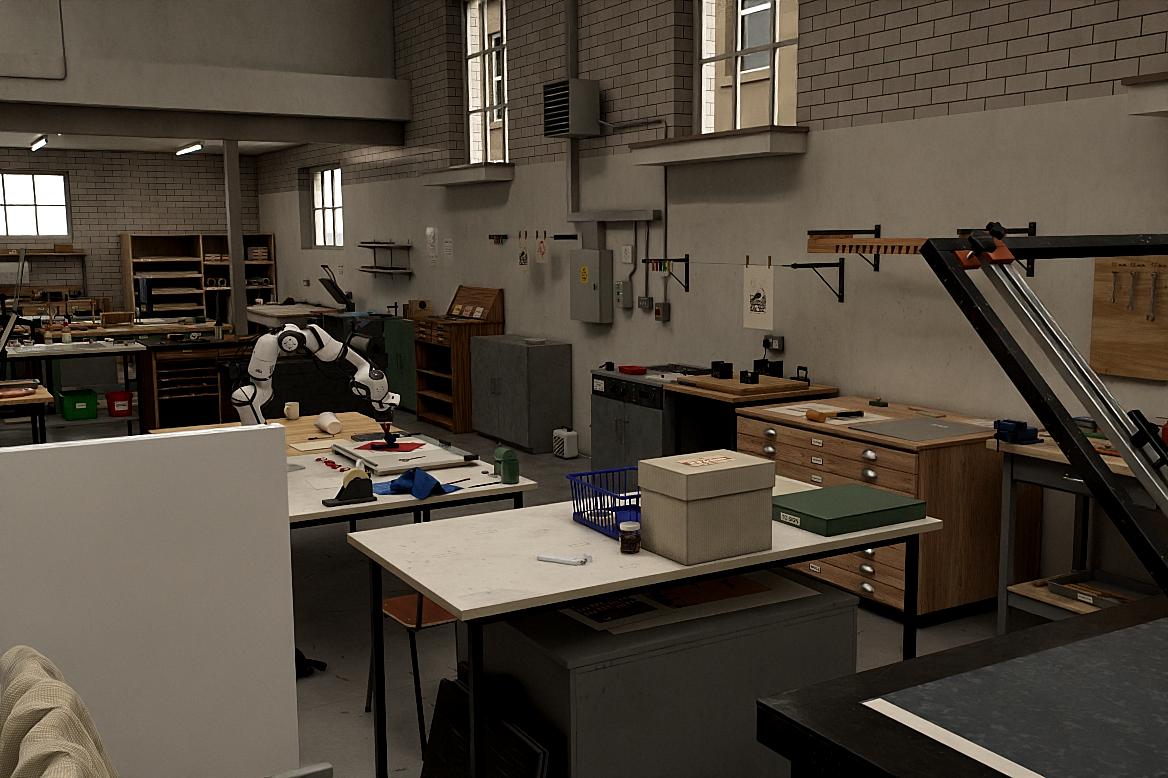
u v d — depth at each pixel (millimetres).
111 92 10689
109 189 16584
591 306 9005
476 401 10293
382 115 12002
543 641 3265
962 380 6026
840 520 3533
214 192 17312
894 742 2160
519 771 3161
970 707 2313
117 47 11084
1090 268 5332
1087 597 4892
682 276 8130
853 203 6614
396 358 11728
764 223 7310
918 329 6261
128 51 11136
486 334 10560
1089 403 1812
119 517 1889
